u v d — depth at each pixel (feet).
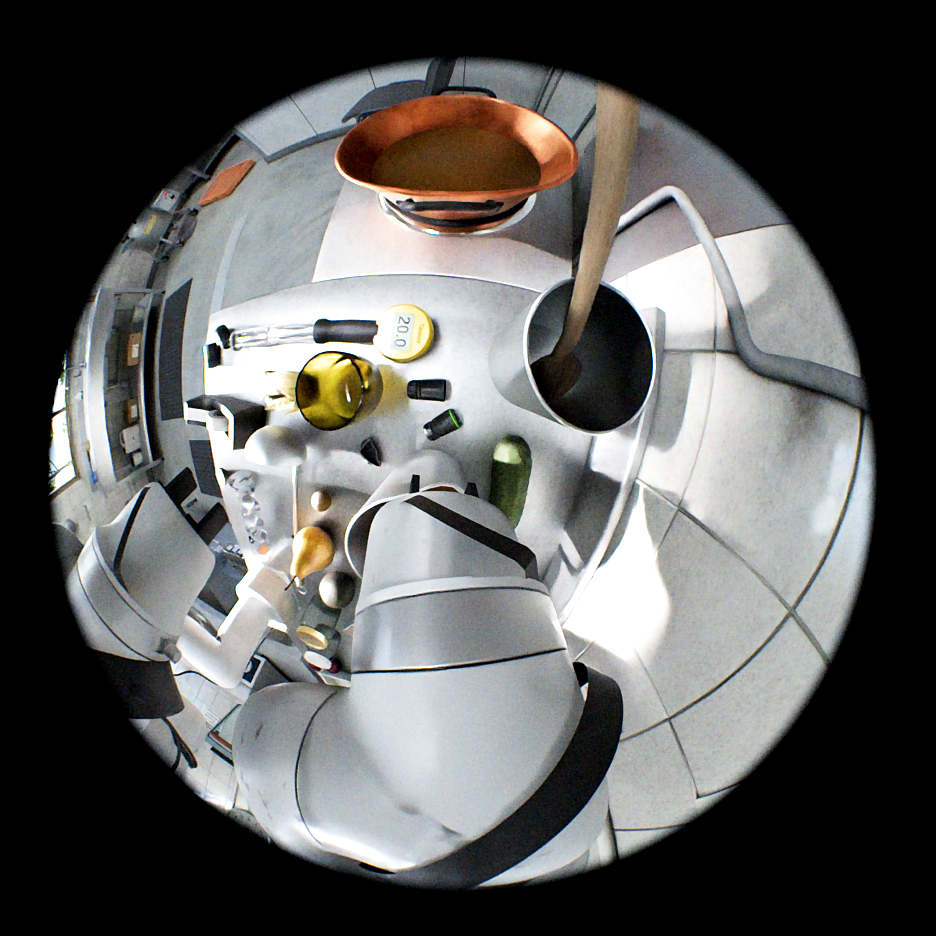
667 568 0.534
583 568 0.925
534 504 1.103
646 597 0.590
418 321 0.713
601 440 0.910
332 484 1.026
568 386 0.801
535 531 1.163
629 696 0.462
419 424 0.944
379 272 1.029
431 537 0.275
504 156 0.513
